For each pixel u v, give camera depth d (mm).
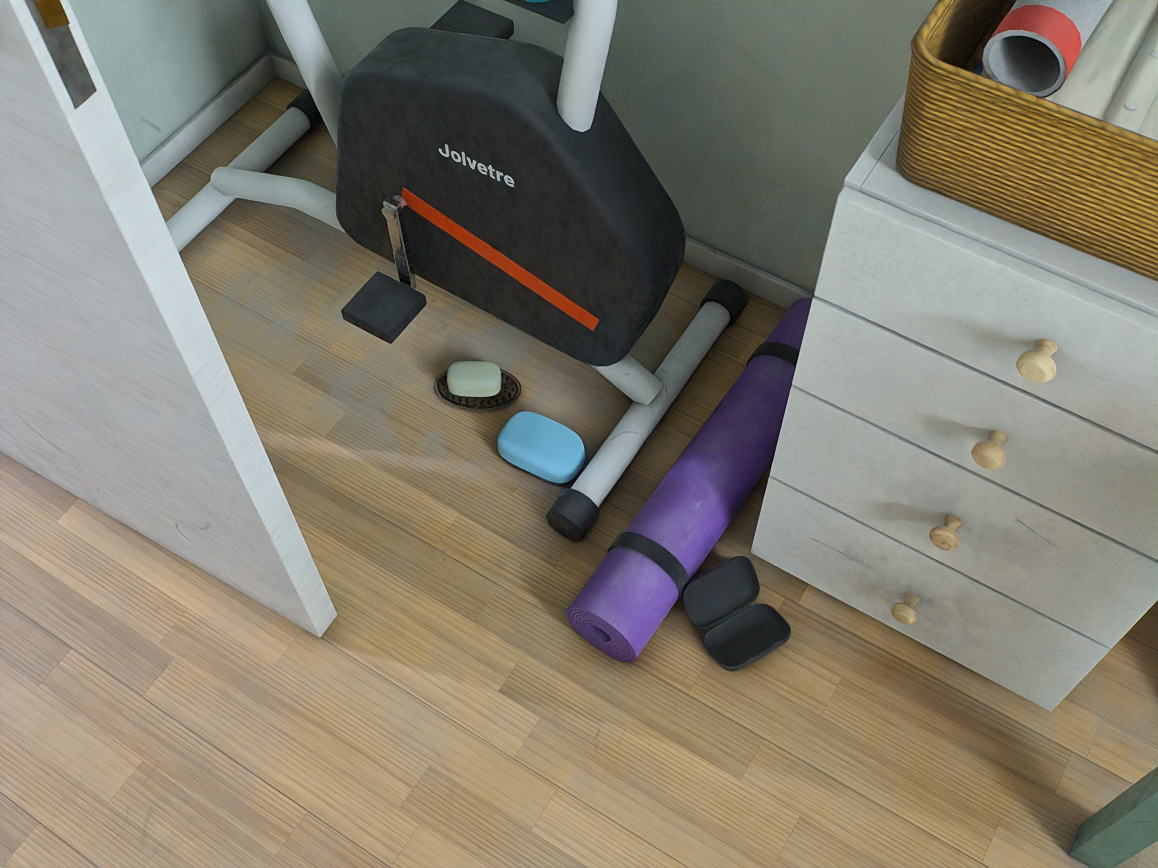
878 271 1070
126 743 1525
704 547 1584
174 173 2075
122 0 1827
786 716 1536
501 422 1786
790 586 1636
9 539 1688
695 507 1581
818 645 1589
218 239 1991
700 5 1551
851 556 1464
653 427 1739
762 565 1653
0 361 1381
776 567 1652
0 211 1019
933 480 1257
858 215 1033
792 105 1591
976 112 925
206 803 1483
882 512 1355
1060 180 934
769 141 1663
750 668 1572
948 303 1051
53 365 1282
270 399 1814
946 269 1023
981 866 1432
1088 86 970
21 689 1566
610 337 1590
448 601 1629
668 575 1541
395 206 1601
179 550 1632
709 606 1594
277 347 1867
